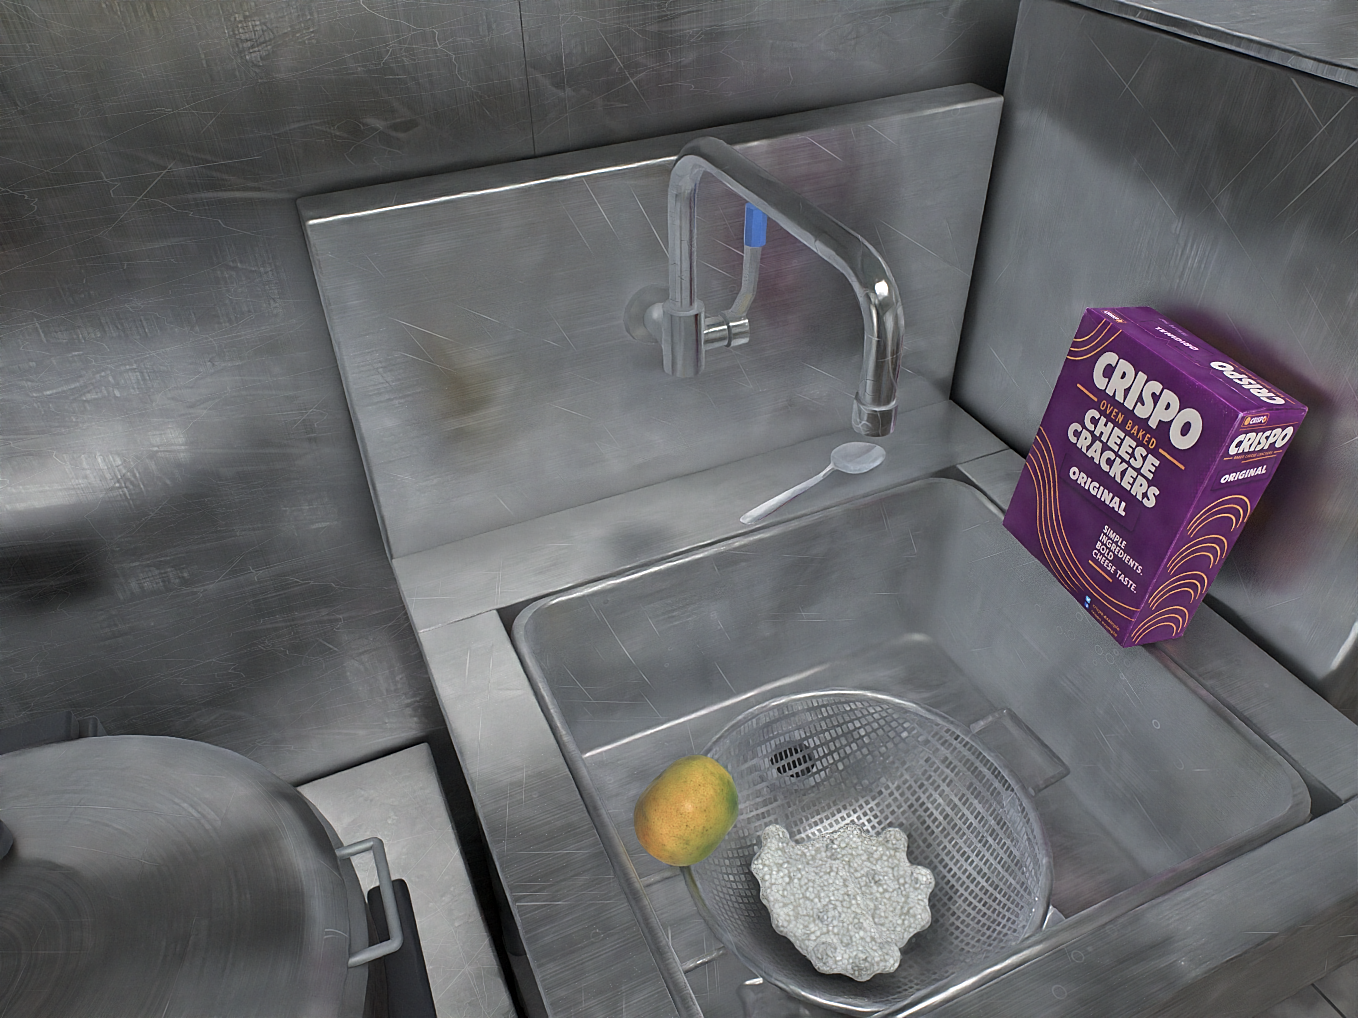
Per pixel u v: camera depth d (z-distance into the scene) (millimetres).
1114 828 895
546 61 754
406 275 752
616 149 799
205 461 824
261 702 991
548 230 778
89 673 892
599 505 947
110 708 922
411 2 696
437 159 763
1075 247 868
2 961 588
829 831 893
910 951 809
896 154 871
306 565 921
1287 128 671
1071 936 618
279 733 1023
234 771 715
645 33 774
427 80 728
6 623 833
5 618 830
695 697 1005
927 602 1064
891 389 556
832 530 946
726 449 986
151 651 906
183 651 920
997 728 997
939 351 1031
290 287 772
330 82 703
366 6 686
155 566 859
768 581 950
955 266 973
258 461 843
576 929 624
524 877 652
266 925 620
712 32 795
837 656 1066
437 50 720
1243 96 693
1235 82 695
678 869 754
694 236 755
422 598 854
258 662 962
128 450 793
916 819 878
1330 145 648
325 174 736
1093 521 793
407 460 843
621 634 907
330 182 741
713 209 828
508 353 825
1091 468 790
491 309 796
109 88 653
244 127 697
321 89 703
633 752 982
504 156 783
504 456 882
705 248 846
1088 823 913
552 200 766
